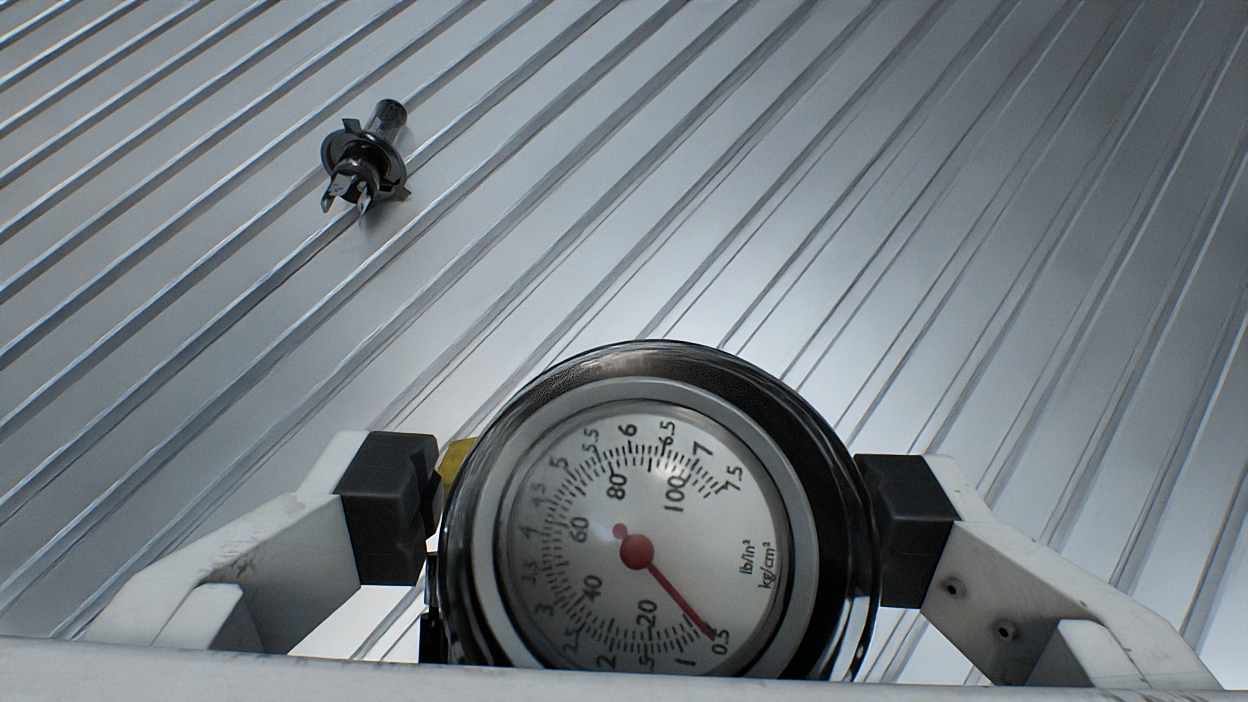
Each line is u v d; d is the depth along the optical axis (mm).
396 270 326
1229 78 402
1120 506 288
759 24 405
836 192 354
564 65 386
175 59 381
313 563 86
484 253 345
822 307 324
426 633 97
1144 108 388
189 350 310
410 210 341
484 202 344
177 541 281
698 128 369
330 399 299
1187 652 67
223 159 351
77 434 287
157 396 295
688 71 387
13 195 338
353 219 348
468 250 333
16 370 298
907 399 306
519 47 391
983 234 360
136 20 392
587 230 353
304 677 54
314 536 85
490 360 307
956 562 87
